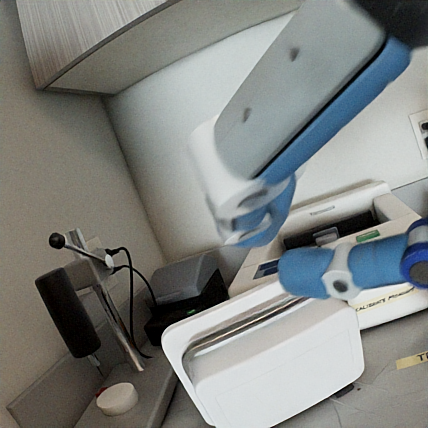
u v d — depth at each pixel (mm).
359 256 112
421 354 334
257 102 54
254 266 527
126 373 533
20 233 526
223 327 338
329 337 319
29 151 595
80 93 753
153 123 882
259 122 55
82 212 703
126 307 706
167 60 790
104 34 538
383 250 105
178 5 522
